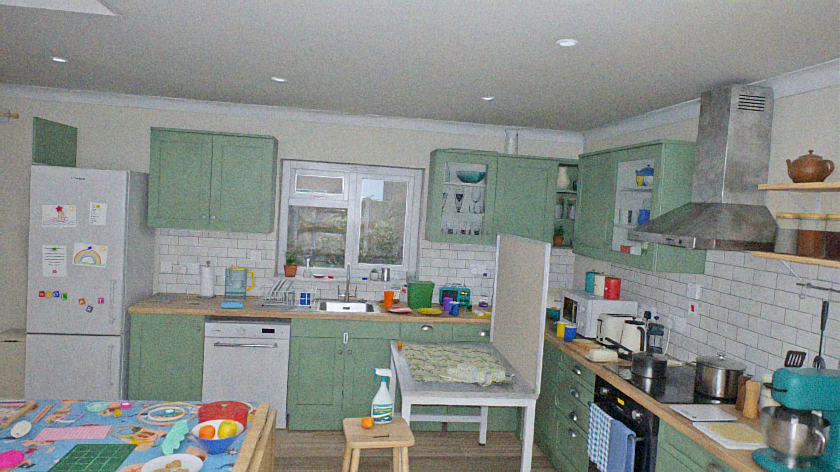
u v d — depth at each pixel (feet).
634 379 9.568
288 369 13.655
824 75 8.066
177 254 14.882
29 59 10.905
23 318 14.471
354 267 16.221
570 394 11.634
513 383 10.704
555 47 7.936
